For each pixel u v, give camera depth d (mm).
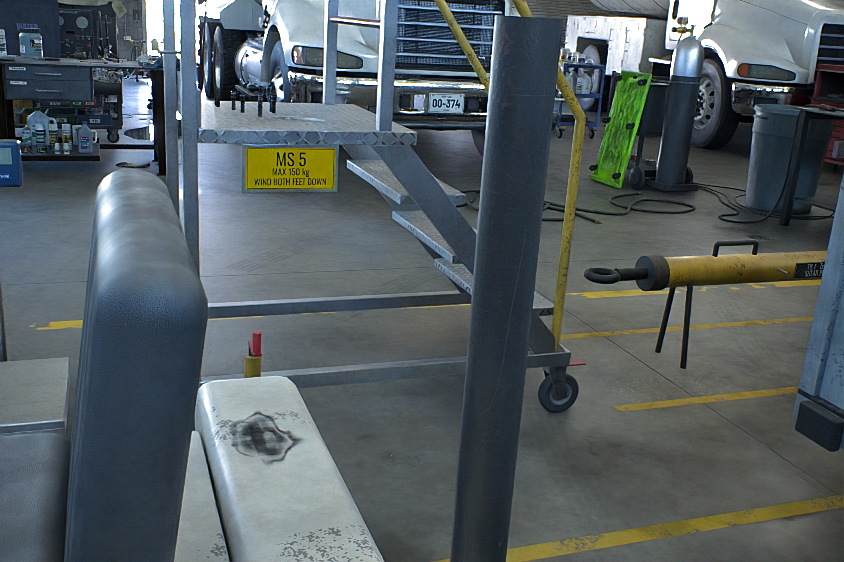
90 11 9092
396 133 2566
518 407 486
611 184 7485
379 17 6757
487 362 472
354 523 992
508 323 464
